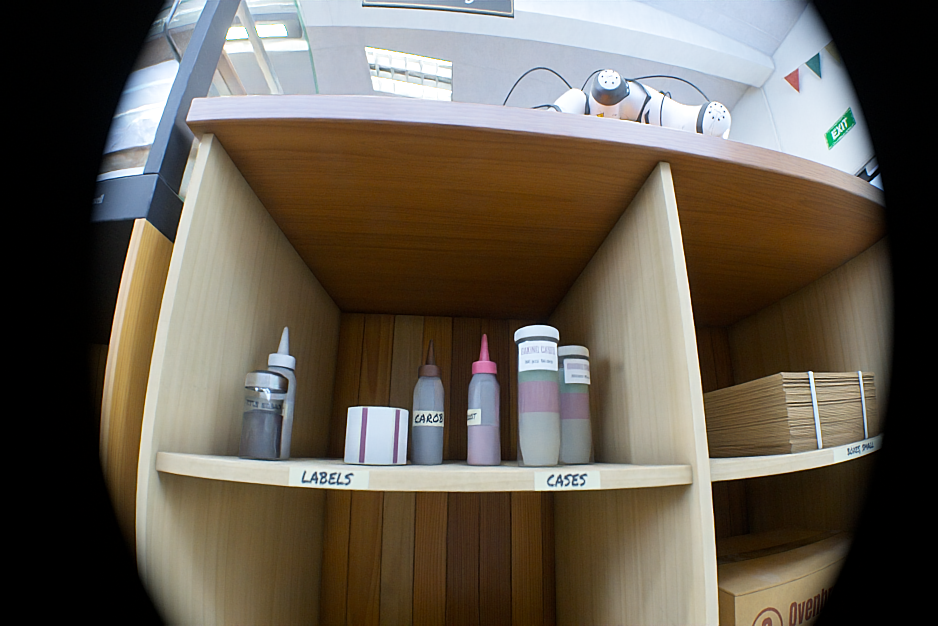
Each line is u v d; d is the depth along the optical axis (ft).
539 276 2.914
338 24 9.879
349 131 1.587
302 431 2.706
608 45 10.519
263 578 2.034
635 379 1.941
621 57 12.115
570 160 1.757
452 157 1.744
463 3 6.840
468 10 6.802
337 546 3.136
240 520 1.817
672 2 10.161
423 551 3.208
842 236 2.233
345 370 3.525
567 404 2.107
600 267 2.464
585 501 2.607
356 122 1.545
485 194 1.994
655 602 1.614
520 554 3.285
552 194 1.992
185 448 1.397
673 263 1.613
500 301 3.395
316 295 2.958
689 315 1.548
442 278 2.953
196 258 1.467
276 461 1.575
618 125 1.678
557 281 2.997
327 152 1.697
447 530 3.287
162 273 1.458
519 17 9.871
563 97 3.651
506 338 3.773
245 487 1.883
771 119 10.838
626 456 2.010
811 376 1.771
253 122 1.503
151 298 1.392
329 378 3.323
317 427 3.027
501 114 1.620
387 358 3.596
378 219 2.208
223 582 1.615
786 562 1.835
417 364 3.612
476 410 1.940
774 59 10.532
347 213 2.149
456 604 3.125
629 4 10.302
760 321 3.562
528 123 1.623
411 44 12.935
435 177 1.872
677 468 1.419
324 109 1.535
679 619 1.416
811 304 2.934
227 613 1.620
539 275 2.897
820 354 2.822
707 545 1.317
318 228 2.288
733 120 12.762
